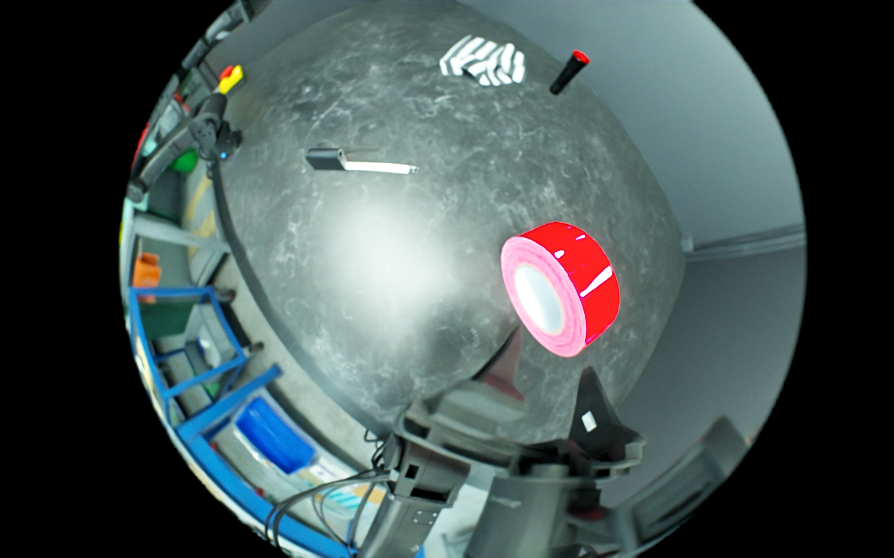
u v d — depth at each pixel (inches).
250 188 8.24
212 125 4.15
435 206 10.67
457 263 10.65
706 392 5.80
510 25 14.27
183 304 14.56
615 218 13.54
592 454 3.23
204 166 20.54
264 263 8.33
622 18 5.58
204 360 16.54
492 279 10.96
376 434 8.85
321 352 8.72
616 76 11.82
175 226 16.18
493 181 11.50
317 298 8.97
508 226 11.43
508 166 11.81
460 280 10.61
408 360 9.68
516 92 12.77
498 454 2.75
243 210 8.07
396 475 4.35
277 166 8.80
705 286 12.15
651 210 15.16
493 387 2.73
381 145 10.32
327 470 20.02
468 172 11.23
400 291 9.94
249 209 8.20
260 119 8.38
